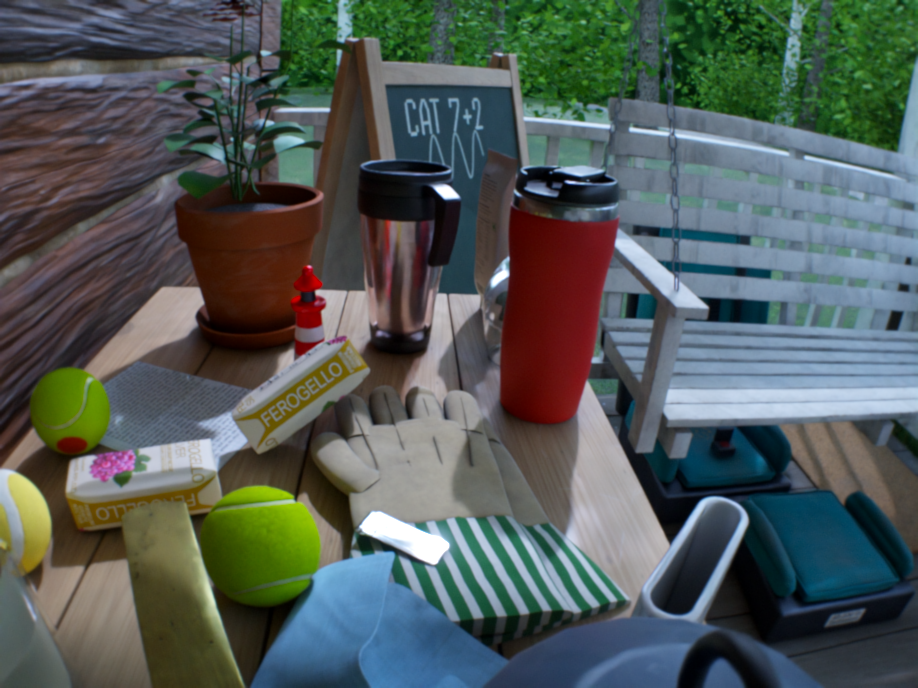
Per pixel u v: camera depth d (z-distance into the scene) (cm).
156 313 65.6
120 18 60.9
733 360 128.2
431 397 48.6
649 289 99.6
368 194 53.0
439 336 64.7
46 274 53.2
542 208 42.4
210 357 56.9
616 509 40.6
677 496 138.7
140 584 18.9
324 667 23.7
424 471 39.4
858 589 104.1
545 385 48.1
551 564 34.4
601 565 35.6
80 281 60.9
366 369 44.1
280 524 28.9
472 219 122.5
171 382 51.8
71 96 53.6
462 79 115.0
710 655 9.5
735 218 140.2
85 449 39.7
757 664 8.2
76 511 32.3
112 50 61.1
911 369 129.0
